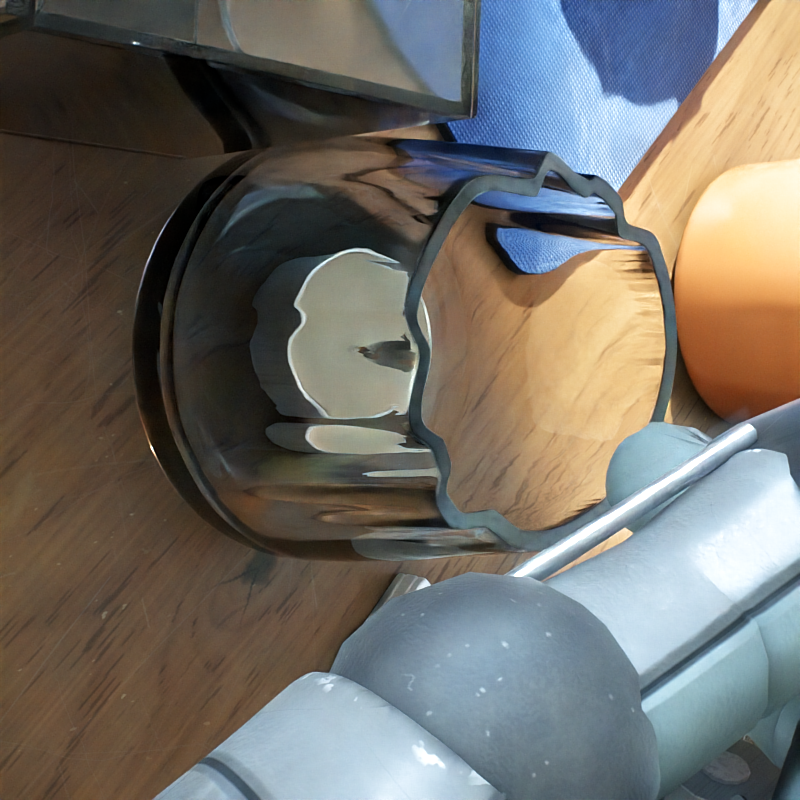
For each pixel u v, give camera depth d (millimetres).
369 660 99
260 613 282
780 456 114
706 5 379
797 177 362
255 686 281
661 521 113
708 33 380
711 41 381
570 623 99
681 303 372
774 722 170
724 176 383
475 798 89
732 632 103
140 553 261
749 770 186
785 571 107
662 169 374
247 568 279
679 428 184
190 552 269
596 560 110
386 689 96
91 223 250
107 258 253
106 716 256
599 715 95
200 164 267
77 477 250
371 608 304
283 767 90
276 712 97
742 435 119
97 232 251
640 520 180
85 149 248
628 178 363
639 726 97
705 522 110
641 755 97
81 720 252
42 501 245
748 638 103
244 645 279
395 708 93
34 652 245
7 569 241
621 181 354
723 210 370
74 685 251
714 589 106
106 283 253
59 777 249
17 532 242
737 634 103
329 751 90
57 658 249
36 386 244
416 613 100
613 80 350
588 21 342
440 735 93
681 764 102
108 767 257
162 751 266
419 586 301
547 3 331
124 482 257
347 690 95
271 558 283
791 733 166
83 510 251
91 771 254
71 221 247
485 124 317
